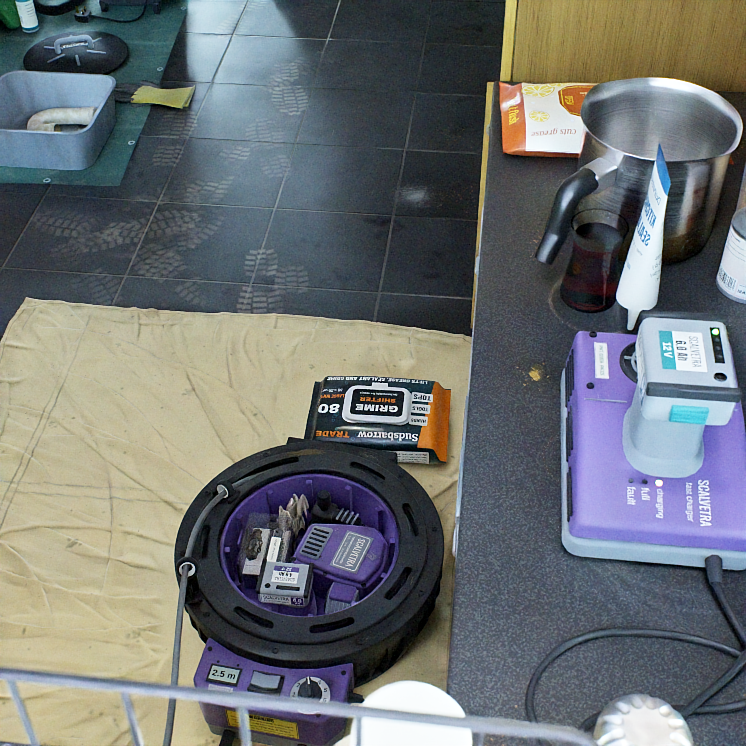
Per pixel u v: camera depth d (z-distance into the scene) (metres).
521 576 0.834
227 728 1.660
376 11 3.531
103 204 2.767
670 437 0.812
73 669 1.794
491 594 0.823
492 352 1.017
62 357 2.340
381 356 2.327
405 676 1.778
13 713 1.735
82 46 3.315
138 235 2.670
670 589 0.824
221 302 2.481
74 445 2.155
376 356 2.329
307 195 2.784
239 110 3.094
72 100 3.051
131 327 2.406
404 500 1.835
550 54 2.056
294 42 3.385
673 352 0.771
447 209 2.732
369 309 2.456
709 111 1.105
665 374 0.755
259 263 2.583
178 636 1.546
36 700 1.753
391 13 3.519
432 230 2.669
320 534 1.798
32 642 1.827
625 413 0.869
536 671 0.769
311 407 2.188
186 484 2.079
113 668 1.789
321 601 1.813
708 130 1.116
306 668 1.642
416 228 2.676
